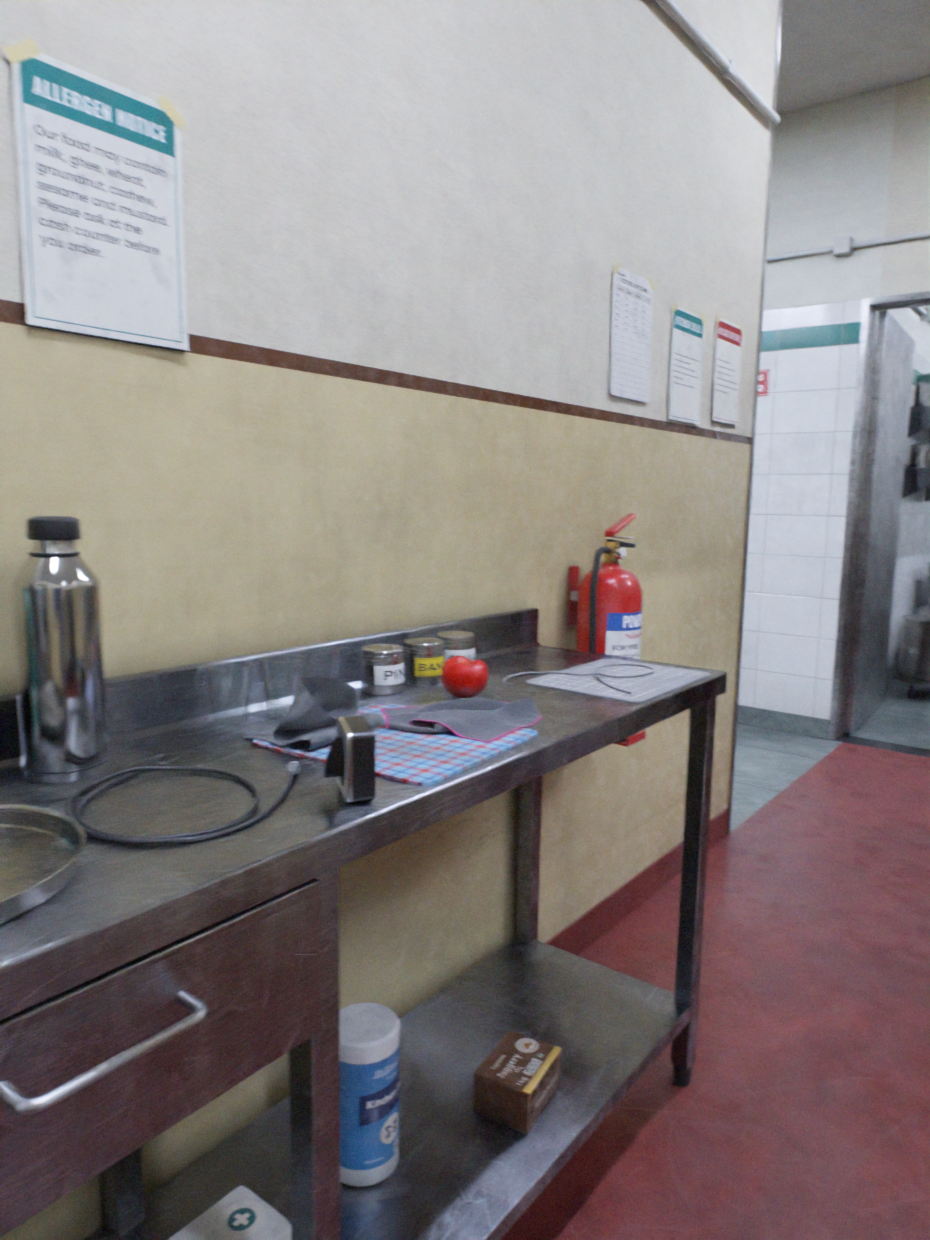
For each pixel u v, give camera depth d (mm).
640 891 2476
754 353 2771
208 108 1133
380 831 864
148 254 1081
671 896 2542
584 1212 1412
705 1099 1684
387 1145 1237
